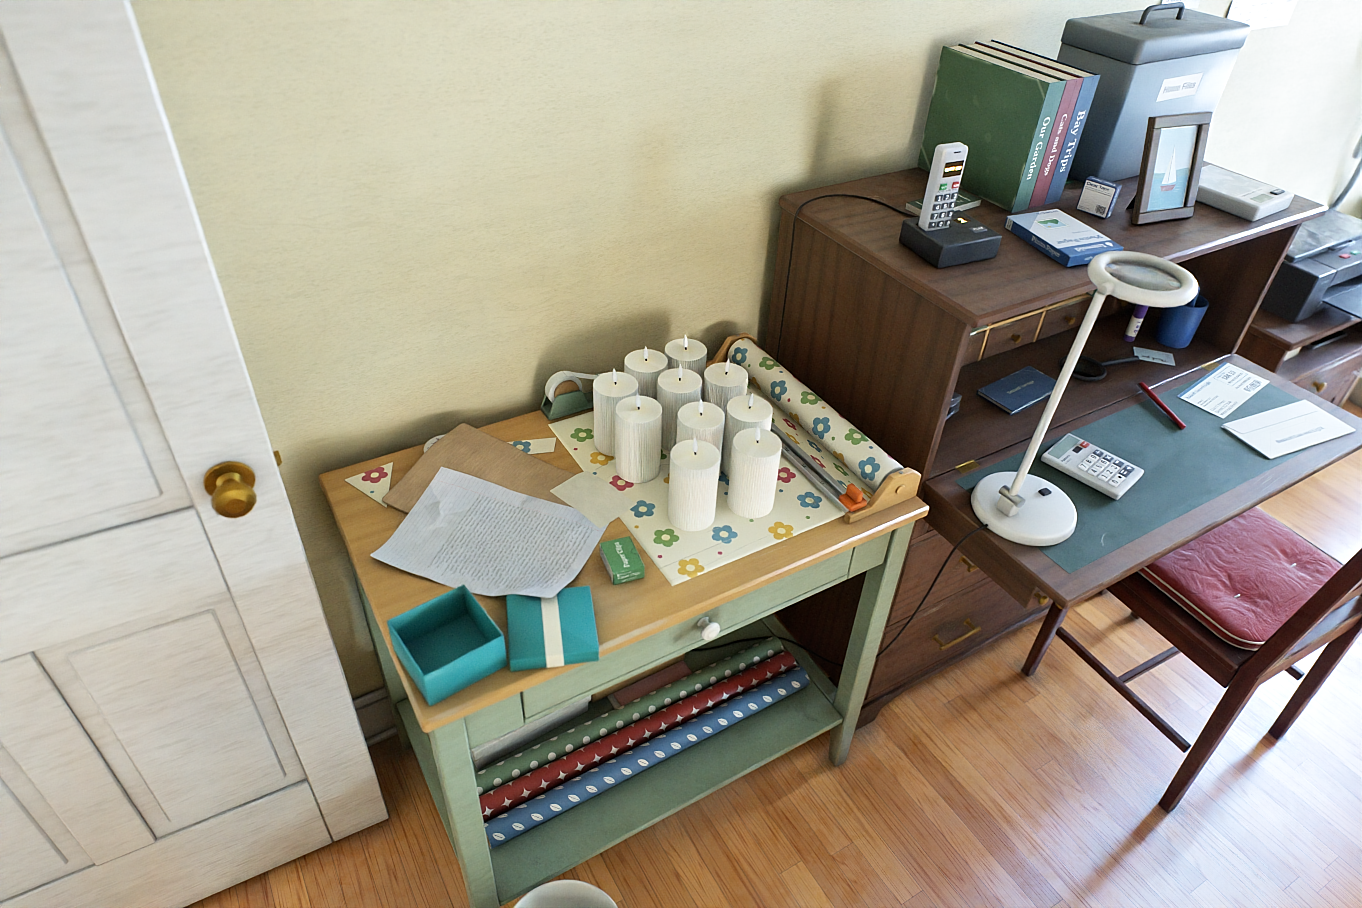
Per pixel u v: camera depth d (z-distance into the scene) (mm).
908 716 2012
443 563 1285
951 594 1841
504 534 1332
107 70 848
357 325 1363
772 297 1741
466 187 1329
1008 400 1700
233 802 1524
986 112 1569
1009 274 1392
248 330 1280
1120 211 1612
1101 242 1451
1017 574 1408
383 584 1252
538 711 1221
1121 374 1811
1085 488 1518
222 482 1143
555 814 1572
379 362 1419
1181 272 1233
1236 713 1638
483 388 1554
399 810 1785
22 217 885
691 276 1656
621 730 1689
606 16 1292
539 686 1189
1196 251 1504
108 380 1016
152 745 1358
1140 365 1842
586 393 1622
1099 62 1610
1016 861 1755
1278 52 2247
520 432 1542
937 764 1918
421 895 1656
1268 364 2257
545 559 1297
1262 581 1709
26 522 1064
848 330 1565
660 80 1396
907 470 1402
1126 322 1984
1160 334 1908
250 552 1240
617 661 1252
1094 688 2095
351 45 1140
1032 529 1400
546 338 1564
